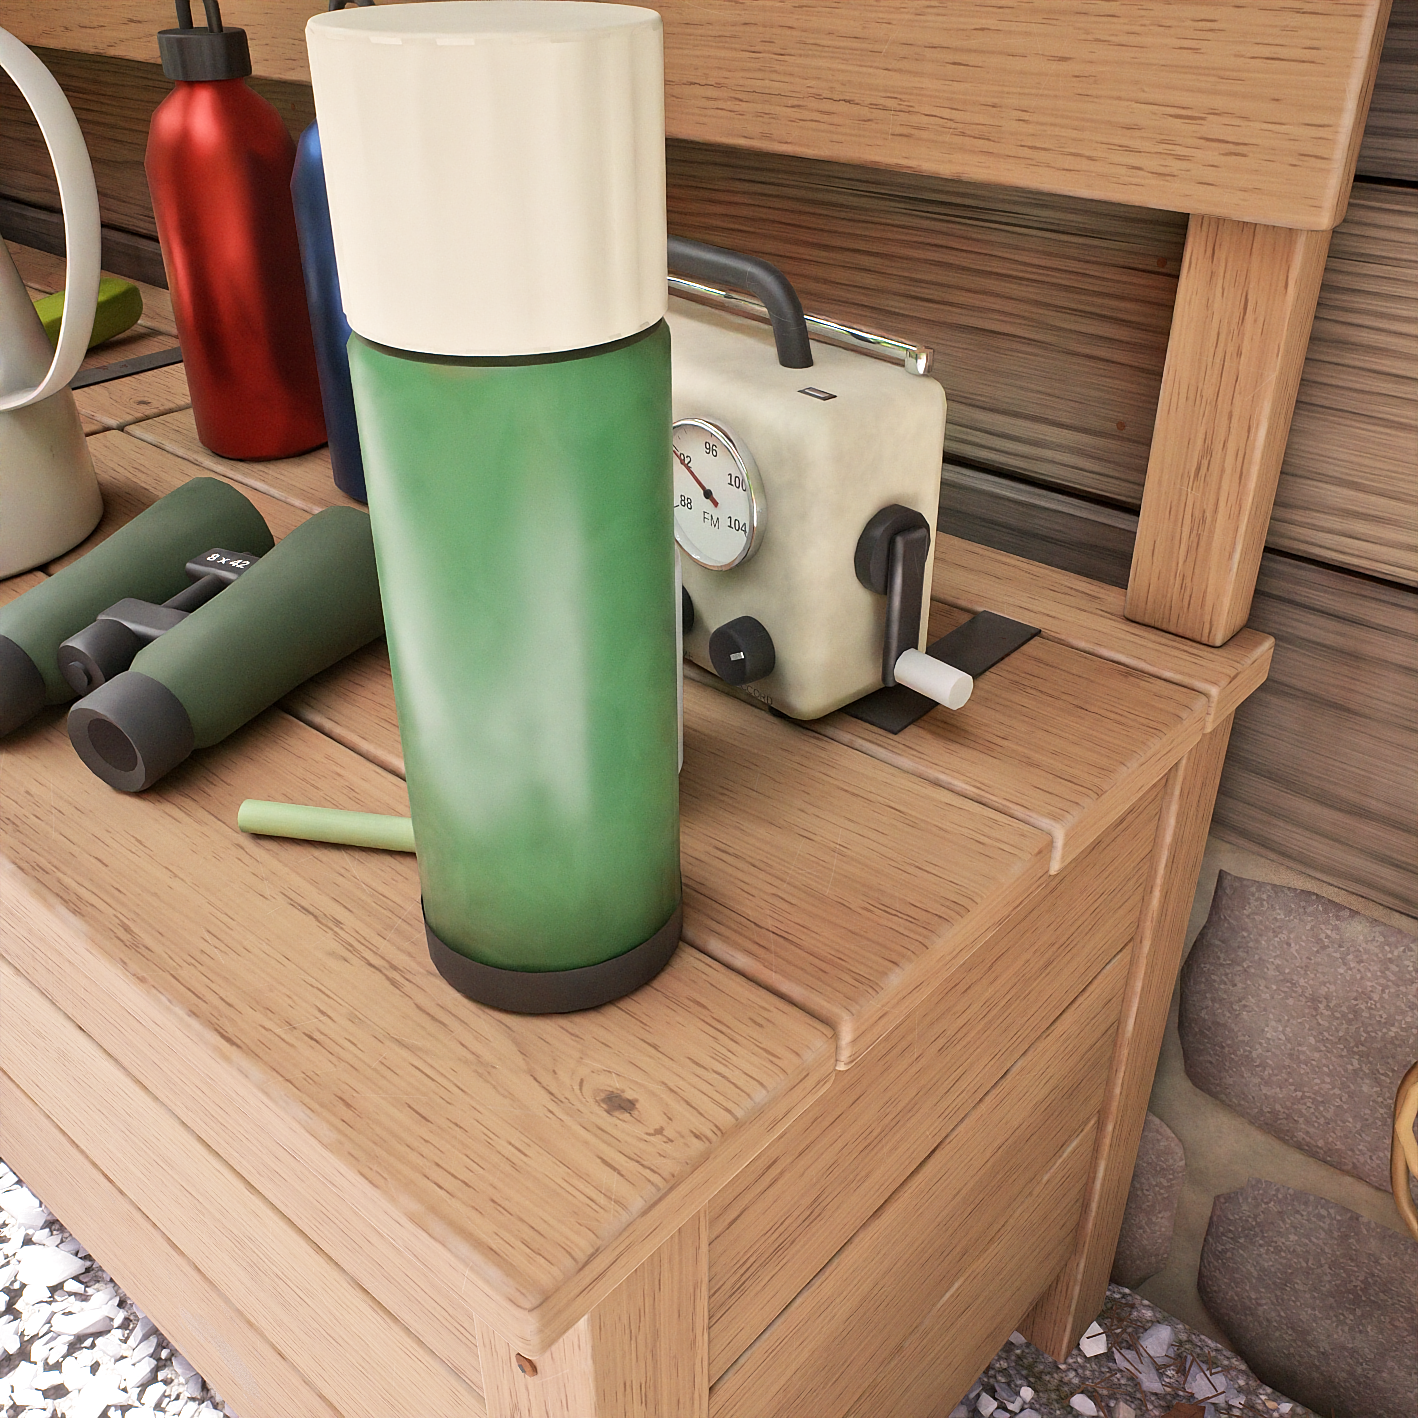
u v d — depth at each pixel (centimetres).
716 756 51.1
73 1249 86.8
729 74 60.3
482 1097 37.0
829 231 68.2
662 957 40.7
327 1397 56.0
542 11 30.4
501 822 36.0
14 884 45.4
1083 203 59.3
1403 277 52.3
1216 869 69.3
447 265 28.9
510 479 31.2
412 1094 37.1
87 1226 72.9
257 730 52.7
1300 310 51.3
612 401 31.3
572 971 38.6
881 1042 45.7
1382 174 51.7
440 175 28.0
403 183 28.4
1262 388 52.3
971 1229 59.8
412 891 44.4
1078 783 49.5
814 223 68.6
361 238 29.7
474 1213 33.8
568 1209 33.9
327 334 66.6
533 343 29.9
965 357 66.0
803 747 51.6
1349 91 44.9
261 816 46.2
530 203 28.5
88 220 55.9
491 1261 32.7
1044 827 47.6
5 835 47.1
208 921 43.2
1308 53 45.2
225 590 52.8
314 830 45.9
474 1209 33.9
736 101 60.6
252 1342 60.2
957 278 64.6
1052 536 66.7
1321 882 65.8
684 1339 40.6
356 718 53.4
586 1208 33.9
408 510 32.3
